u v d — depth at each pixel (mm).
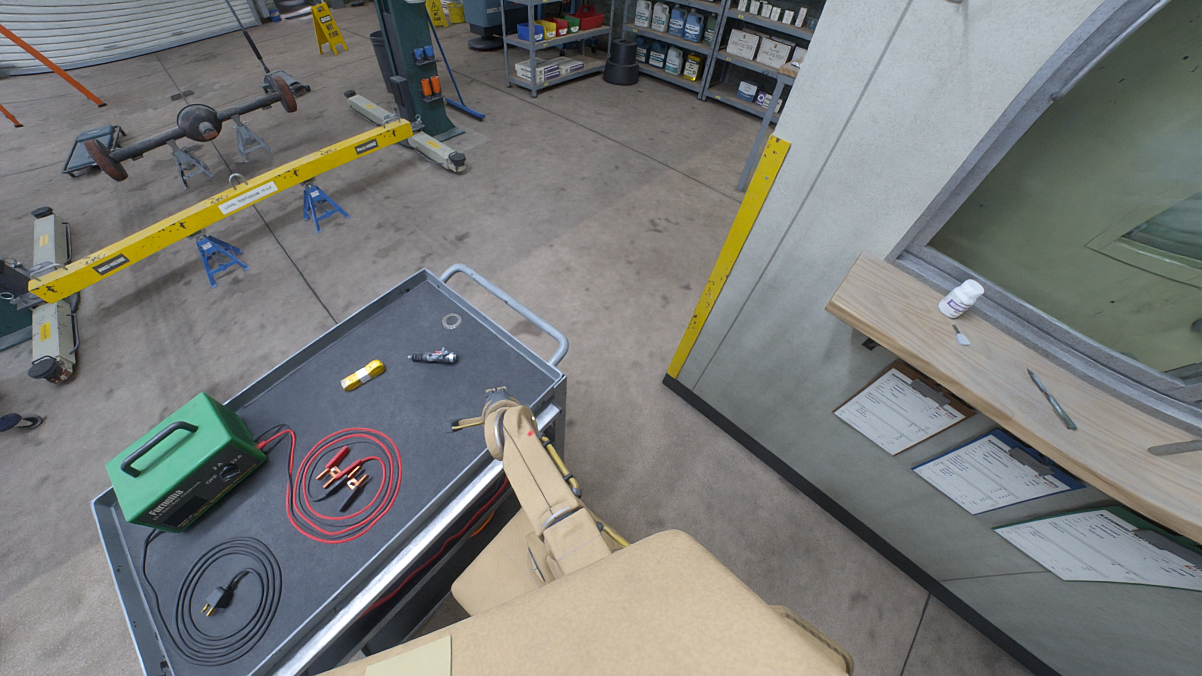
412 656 88
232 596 550
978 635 1164
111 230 2399
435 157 2837
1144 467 519
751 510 1464
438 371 836
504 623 94
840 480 1309
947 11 507
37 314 1746
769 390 1325
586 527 322
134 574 550
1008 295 683
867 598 1261
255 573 569
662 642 77
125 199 2642
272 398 776
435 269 2212
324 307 2017
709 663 69
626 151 3135
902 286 762
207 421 610
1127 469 517
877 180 731
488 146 3114
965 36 509
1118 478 507
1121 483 502
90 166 2824
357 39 5161
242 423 713
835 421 1180
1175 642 762
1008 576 973
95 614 1100
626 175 2901
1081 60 460
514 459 398
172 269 2163
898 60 590
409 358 854
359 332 892
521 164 2947
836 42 641
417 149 2984
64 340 1690
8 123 3520
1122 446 542
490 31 4587
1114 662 883
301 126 3353
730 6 3316
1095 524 716
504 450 412
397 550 627
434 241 2362
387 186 2726
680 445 1624
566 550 311
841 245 866
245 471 653
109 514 596
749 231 1023
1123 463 523
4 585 1135
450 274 986
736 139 3391
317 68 4383
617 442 1624
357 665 89
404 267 2215
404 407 781
